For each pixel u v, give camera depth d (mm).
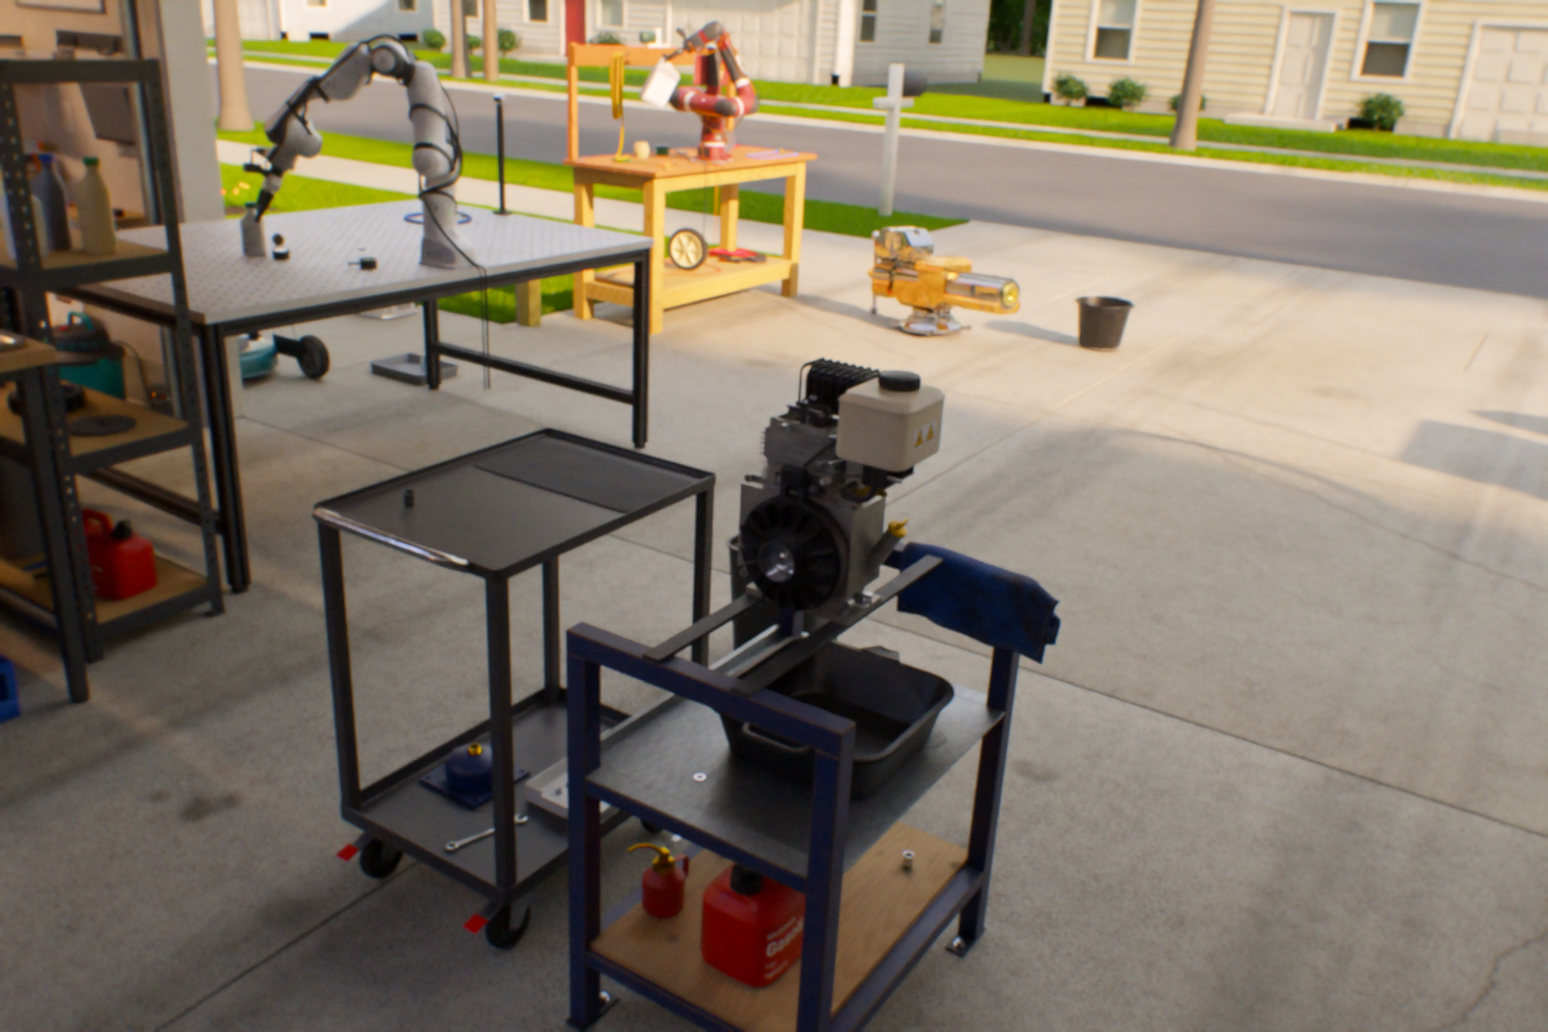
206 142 4896
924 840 2503
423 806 2585
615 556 4170
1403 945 2560
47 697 3178
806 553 1981
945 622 2315
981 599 2269
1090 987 2402
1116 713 3375
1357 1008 2386
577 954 2193
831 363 2092
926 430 1835
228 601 3723
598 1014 2262
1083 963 2463
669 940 2197
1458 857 2849
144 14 4692
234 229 4646
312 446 5023
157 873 2573
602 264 4723
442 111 4100
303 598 3767
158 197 4857
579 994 2222
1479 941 2584
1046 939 2523
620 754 2117
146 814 2753
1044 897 2644
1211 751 3219
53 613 3388
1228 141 21999
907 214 11856
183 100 4779
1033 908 2610
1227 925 2591
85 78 2976
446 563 2061
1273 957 2507
